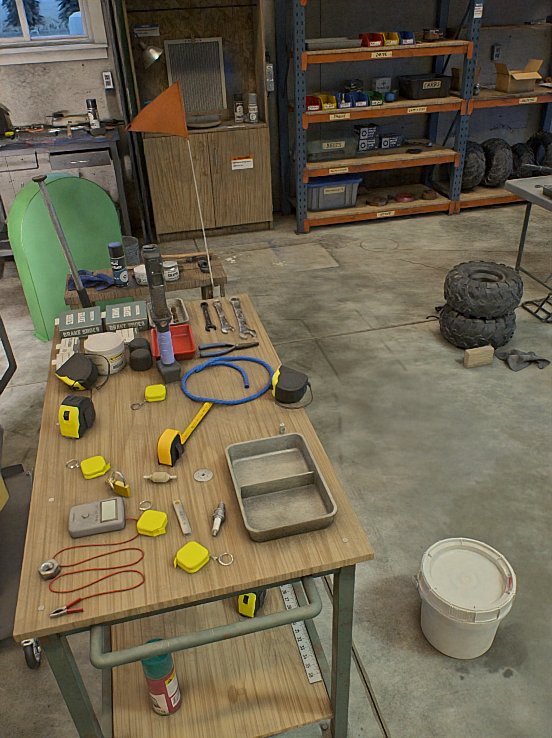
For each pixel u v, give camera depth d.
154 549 1.069
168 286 2.778
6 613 1.755
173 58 4.242
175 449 1.250
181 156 4.325
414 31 4.537
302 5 3.891
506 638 1.762
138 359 1.558
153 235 4.805
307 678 1.432
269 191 4.613
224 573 1.020
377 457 2.457
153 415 1.409
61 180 3.125
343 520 1.110
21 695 1.673
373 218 4.801
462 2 4.659
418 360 3.072
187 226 4.599
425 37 4.297
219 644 1.515
